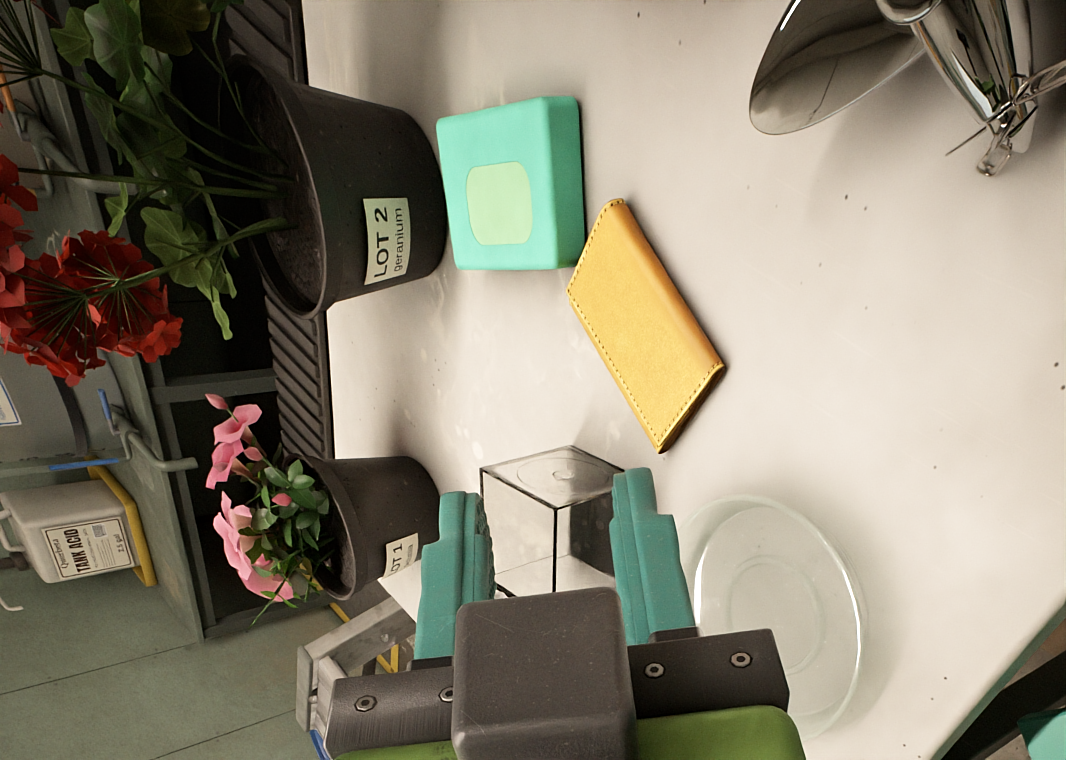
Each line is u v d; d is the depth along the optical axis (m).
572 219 0.501
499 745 0.141
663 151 0.455
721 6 0.411
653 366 0.489
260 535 0.730
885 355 0.403
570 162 0.489
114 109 2.454
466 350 0.638
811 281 0.418
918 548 0.424
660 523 0.219
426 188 0.582
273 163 0.576
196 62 2.397
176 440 2.411
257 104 0.566
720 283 0.455
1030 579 0.391
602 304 0.501
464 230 0.552
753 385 0.460
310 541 0.709
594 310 0.507
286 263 0.613
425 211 0.586
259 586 0.763
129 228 2.619
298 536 0.717
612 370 0.518
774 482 0.472
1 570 3.017
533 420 0.609
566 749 0.143
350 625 1.351
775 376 0.449
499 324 0.599
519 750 0.143
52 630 2.893
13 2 1.823
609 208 0.474
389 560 0.725
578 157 0.492
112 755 2.628
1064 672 0.919
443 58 0.551
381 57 0.594
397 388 0.730
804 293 0.422
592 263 0.496
